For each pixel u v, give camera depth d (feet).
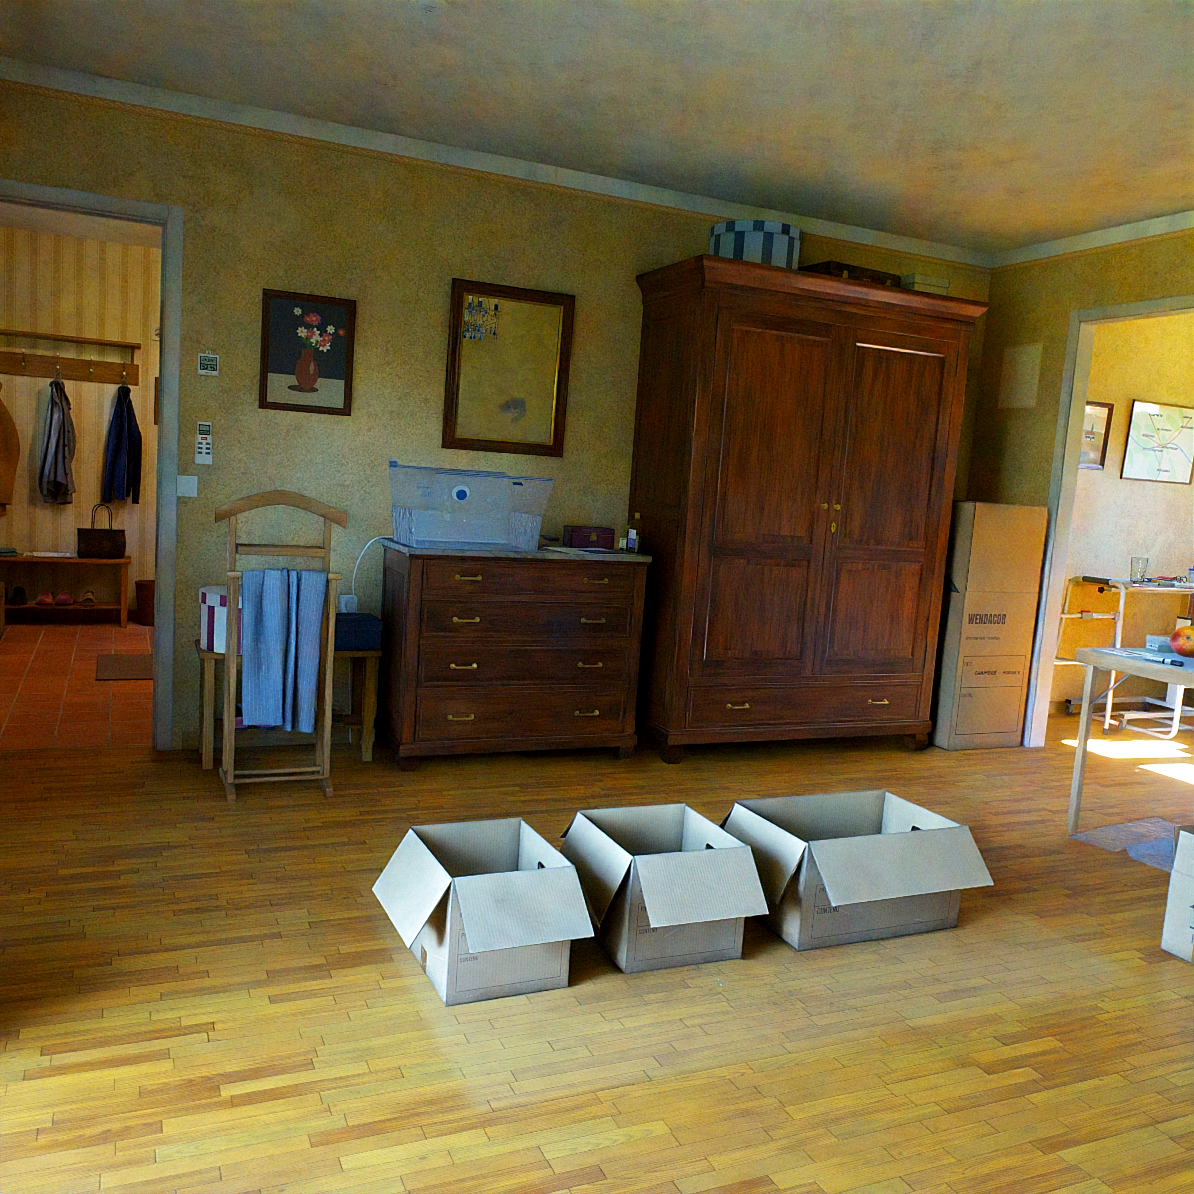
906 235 17.248
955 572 16.439
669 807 9.621
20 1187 5.517
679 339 14.476
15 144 12.116
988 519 16.230
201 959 8.122
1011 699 16.949
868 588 15.646
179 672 13.633
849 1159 6.222
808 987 8.346
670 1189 5.850
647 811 9.535
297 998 7.636
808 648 15.338
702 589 14.472
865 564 15.579
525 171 14.579
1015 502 17.575
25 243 21.830
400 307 14.144
